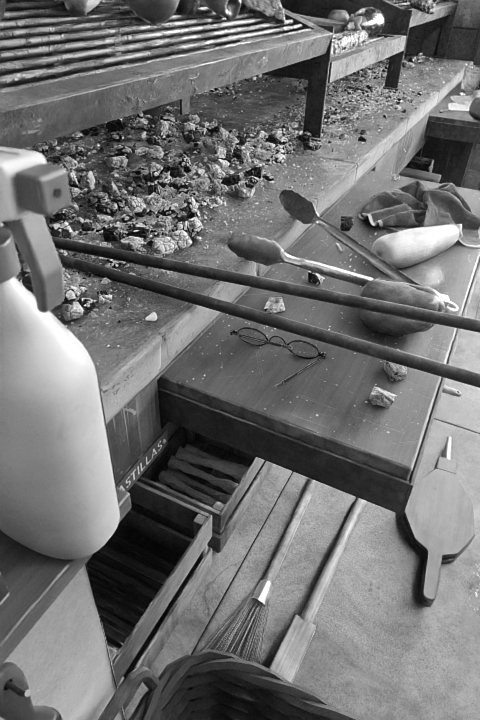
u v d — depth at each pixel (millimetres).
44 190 204
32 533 335
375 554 1261
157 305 613
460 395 1664
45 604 336
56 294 246
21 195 208
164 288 612
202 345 652
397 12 1654
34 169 207
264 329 686
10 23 597
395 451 521
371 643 1094
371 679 1039
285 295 758
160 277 666
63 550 339
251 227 804
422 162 2365
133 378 531
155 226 780
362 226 971
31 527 331
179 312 603
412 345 670
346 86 1782
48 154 1037
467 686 1036
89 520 330
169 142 1133
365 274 820
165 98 661
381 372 623
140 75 601
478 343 1997
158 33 739
